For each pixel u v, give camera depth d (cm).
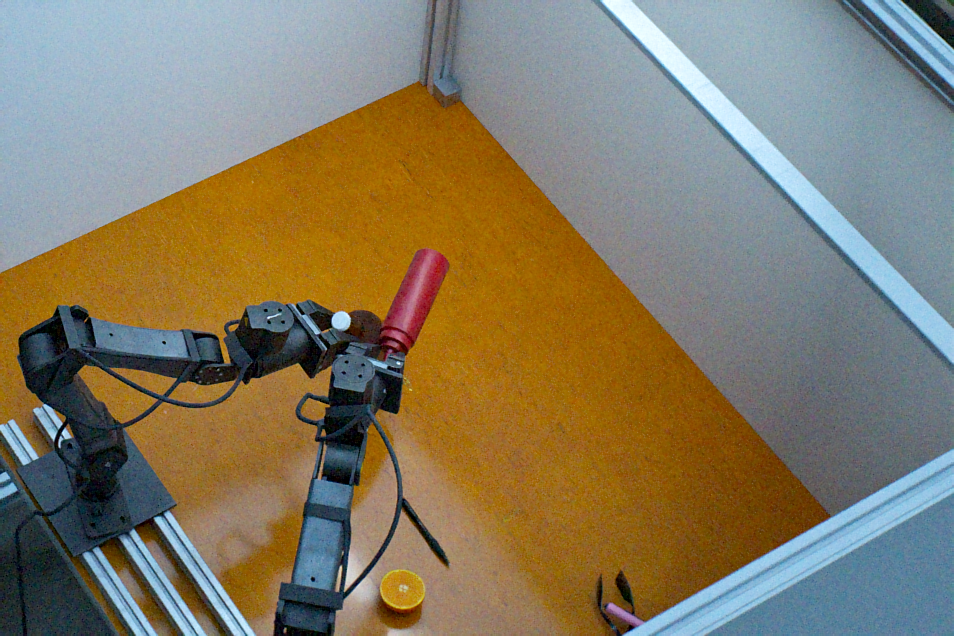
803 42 368.2
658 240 427.9
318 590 345.1
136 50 423.5
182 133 446.4
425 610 402.5
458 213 454.6
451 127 467.7
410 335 376.0
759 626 290.1
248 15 433.4
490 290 443.5
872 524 291.6
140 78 429.3
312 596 345.1
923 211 358.8
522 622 401.1
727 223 406.3
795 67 372.5
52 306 441.0
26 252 445.6
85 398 390.8
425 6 459.7
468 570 407.2
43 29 407.1
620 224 437.2
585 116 433.1
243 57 440.8
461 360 433.8
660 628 282.9
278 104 456.0
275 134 461.9
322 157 463.0
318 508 350.4
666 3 396.4
